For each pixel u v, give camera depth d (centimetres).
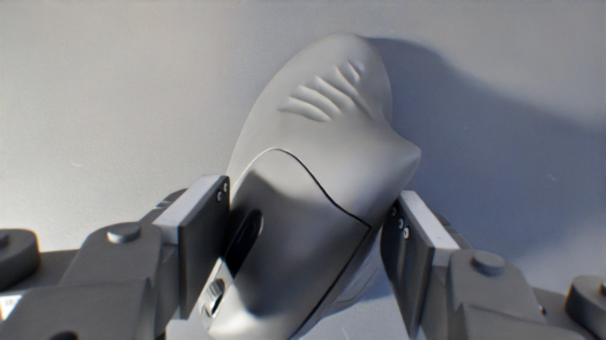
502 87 15.9
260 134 11.9
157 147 14.2
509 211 15.1
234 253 9.3
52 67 14.3
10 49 14.3
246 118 14.7
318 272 7.8
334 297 8.6
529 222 15.1
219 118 14.6
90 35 14.6
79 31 14.6
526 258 14.9
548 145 15.7
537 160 15.6
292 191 8.8
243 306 8.1
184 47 14.9
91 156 13.9
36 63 14.3
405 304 7.8
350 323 13.8
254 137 12.2
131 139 14.1
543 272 14.8
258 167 10.5
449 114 15.5
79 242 13.4
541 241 15.0
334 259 7.9
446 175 15.1
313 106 11.3
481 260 5.9
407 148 8.8
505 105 15.8
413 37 15.9
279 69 15.1
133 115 14.3
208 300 9.1
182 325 13.3
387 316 14.0
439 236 7.2
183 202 7.9
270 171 9.9
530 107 15.9
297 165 9.2
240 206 10.2
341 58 13.3
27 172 13.6
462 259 6.2
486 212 15.0
